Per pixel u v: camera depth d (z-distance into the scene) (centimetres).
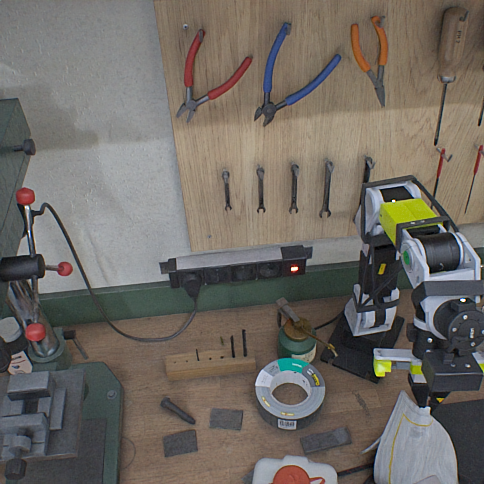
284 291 120.9
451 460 89.7
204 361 109.4
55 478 93.7
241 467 97.1
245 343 106.7
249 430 102.1
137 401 107.4
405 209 81.8
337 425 102.1
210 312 122.7
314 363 112.1
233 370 110.2
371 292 99.8
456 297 72.4
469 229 115.6
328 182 96.3
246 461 97.9
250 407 105.5
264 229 106.1
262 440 100.6
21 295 81.9
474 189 104.4
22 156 72.0
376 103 88.4
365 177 96.4
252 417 104.0
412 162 98.0
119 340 118.2
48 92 83.2
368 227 89.7
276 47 76.8
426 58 83.5
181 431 102.5
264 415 102.1
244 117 87.7
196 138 89.6
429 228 77.8
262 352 114.5
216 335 118.1
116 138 90.4
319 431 101.4
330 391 107.3
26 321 85.8
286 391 107.7
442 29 78.5
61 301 115.5
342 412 103.9
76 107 85.6
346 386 107.9
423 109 90.1
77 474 94.1
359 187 101.0
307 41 79.6
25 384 83.7
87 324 121.6
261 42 79.0
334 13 77.0
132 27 77.6
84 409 103.5
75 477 93.8
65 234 91.6
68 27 76.5
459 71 85.7
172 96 83.7
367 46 81.1
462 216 109.4
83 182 96.1
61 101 84.6
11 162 67.7
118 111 86.9
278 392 107.6
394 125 91.8
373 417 102.9
